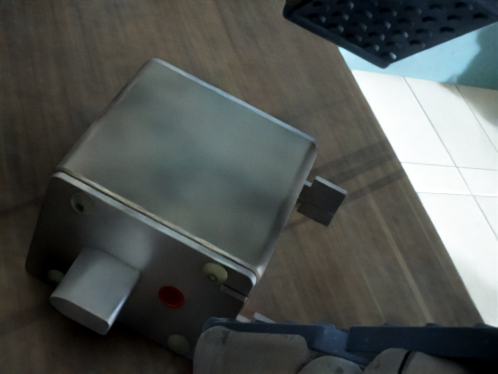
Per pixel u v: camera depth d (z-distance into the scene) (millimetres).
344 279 231
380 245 245
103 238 183
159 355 194
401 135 1873
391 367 111
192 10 296
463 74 2073
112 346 191
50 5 271
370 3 159
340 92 291
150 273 184
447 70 2050
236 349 142
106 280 180
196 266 180
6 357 180
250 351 138
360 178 263
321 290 225
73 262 189
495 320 1568
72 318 176
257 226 187
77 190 178
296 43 303
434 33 165
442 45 1990
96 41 266
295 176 203
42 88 242
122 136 192
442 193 1783
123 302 179
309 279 226
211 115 208
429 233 256
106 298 177
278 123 215
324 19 169
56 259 190
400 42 171
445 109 2011
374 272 237
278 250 230
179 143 197
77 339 189
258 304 215
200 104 209
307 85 288
